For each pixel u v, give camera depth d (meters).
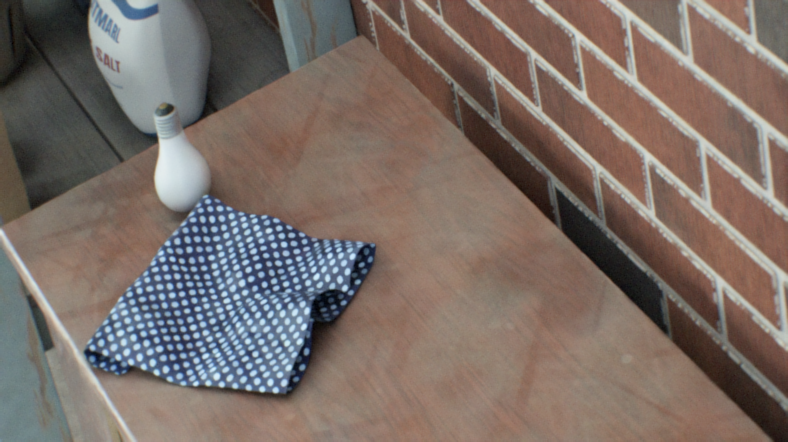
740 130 1.945
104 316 2.253
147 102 2.910
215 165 2.404
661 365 2.029
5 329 2.728
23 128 3.047
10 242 2.380
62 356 2.456
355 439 2.043
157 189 2.333
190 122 2.945
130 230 2.350
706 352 2.194
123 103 2.927
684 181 2.090
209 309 2.217
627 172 2.204
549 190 2.414
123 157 2.947
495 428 2.015
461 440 2.012
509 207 2.244
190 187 2.317
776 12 1.805
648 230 2.210
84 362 2.207
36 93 3.105
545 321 2.106
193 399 2.131
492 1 2.355
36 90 3.111
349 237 2.263
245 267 2.243
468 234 2.226
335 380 2.108
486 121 2.508
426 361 2.101
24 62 3.171
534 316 2.115
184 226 2.281
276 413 2.092
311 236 2.277
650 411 1.989
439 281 2.182
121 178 2.423
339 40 2.796
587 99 2.233
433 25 2.547
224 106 2.984
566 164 2.341
